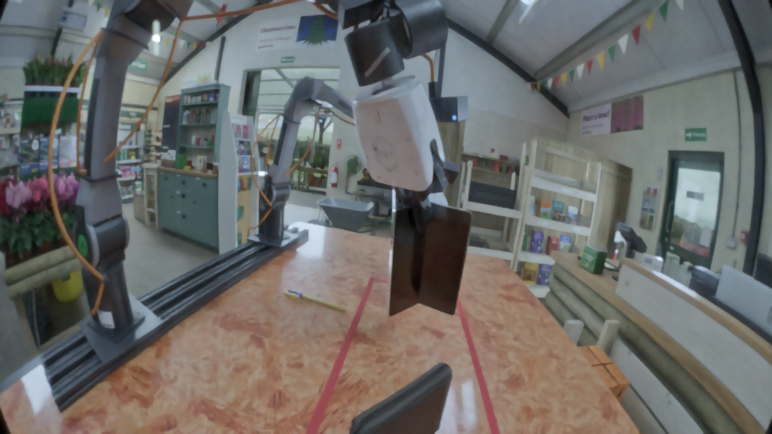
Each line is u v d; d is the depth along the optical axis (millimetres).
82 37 1856
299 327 402
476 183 2445
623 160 2889
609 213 2817
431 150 272
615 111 3037
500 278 748
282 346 347
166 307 317
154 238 2475
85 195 147
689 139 1445
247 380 265
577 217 2609
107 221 189
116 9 114
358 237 964
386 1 210
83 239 148
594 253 798
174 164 2593
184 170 2463
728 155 796
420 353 389
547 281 2732
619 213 2789
